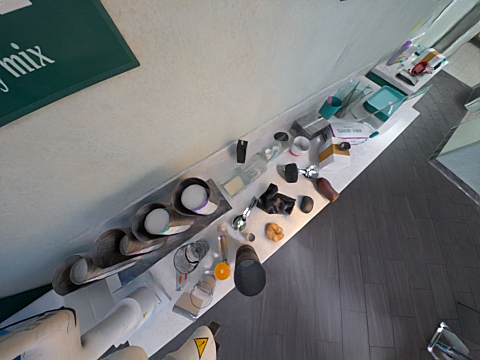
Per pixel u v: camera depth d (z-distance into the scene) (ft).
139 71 0.700
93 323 1.364
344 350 3.343
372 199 4.934
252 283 1.180
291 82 1.661
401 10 1.806
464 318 3.511
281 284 3.935
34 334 0.563
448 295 3.757
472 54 9.605
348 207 4.821
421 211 4.765
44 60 0.461
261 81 1.331
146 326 1.349
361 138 2.104
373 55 2.618
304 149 2.173
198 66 0.864
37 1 0.363
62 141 0.724
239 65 1.039
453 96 7.375
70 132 0.716
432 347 3.233
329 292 3.855
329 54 1.655
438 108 6.916
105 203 1.353
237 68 1.050
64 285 1.034
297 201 1.924
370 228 4.544
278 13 0.882
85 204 1.194
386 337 3.425
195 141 1.462
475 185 4.697
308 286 3.915
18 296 1.570
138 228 1.217
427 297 3.757
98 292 1.594
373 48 2.330
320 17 1.108
